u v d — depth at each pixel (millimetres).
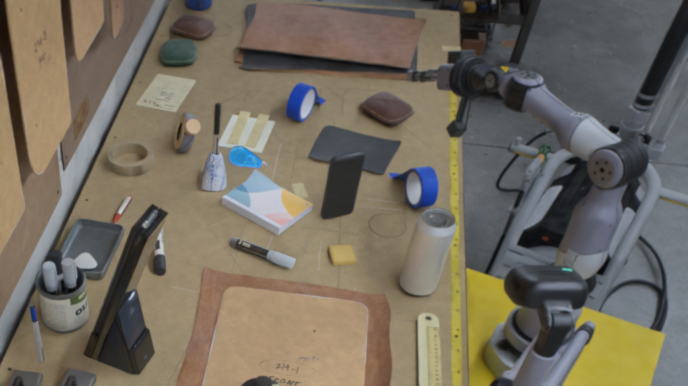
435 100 1900
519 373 1062
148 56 2081
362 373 1355
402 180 1704
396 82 1958
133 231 1140
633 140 1204
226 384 1350
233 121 1869
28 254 1505
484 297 1669
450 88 1433
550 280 993
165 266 1532
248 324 1438
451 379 1347
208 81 1991
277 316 1449
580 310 1411
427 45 2068
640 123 2501
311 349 1394
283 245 1582
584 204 1270
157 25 2272
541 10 4010
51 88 1320
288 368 1368
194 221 1640
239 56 2055
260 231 1612
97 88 1770
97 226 1626
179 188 1713
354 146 1786
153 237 1172
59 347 1425
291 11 2192
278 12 2191
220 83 1983
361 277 1515
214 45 2106
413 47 2044
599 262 1311
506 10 4023
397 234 1592
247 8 2218
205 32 2111
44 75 1279
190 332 1438
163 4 2303
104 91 1830
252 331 1427
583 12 3982
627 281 2723
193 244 1593
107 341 1345
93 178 1747
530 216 2567
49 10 1254
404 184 1695
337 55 2031
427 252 1394
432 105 1887
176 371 1379
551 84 3565
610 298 2695
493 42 3822
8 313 1469
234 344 1408
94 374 1360
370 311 1453
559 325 979
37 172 1319
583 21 3923
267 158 1772
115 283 1237
